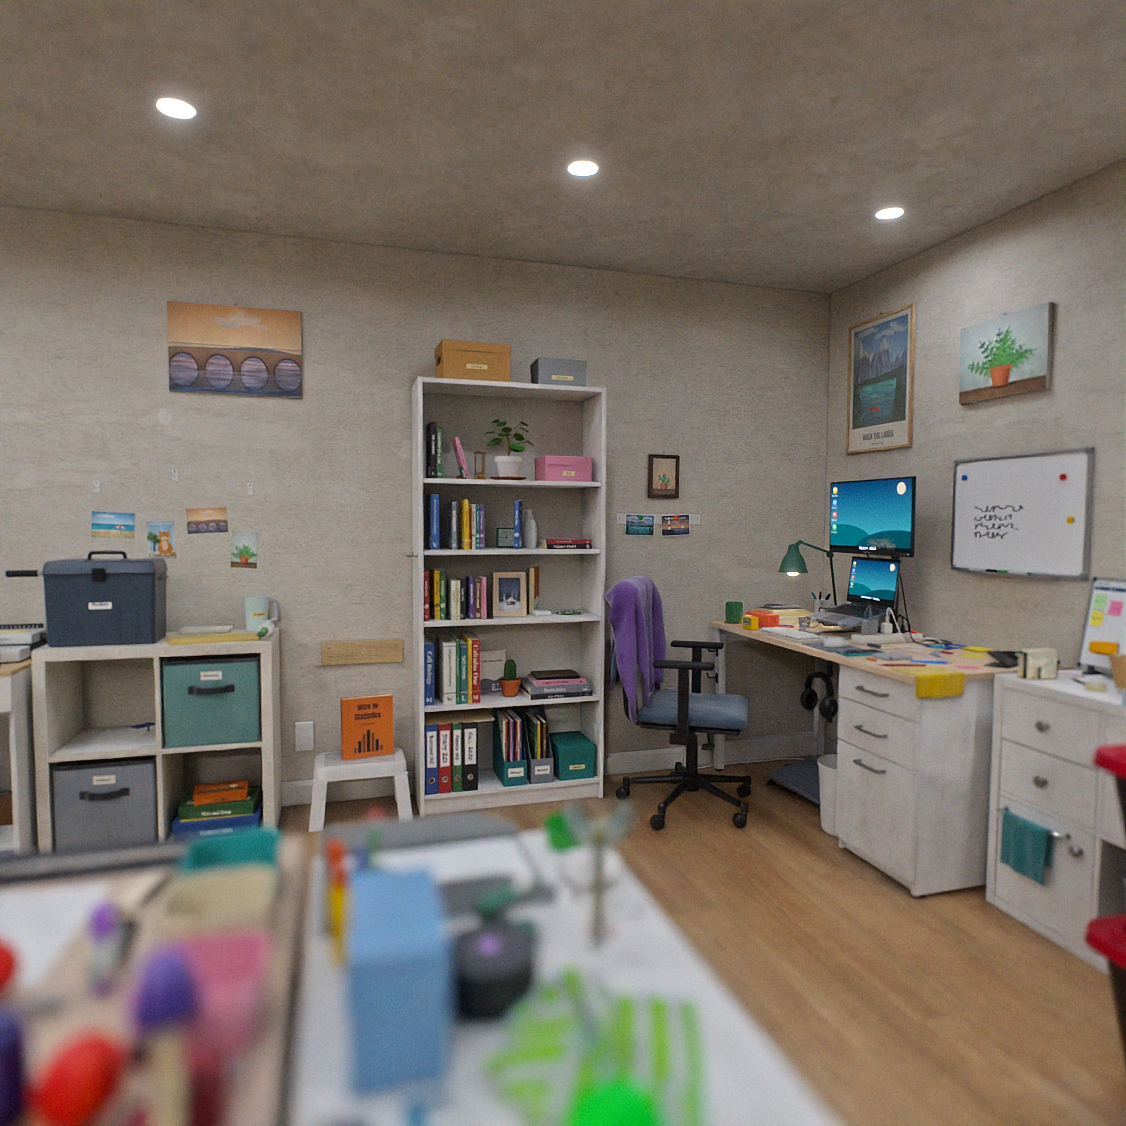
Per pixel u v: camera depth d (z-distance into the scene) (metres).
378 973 0.640
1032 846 2.258
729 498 3.817
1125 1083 1.677
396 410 3.323
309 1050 0.702
